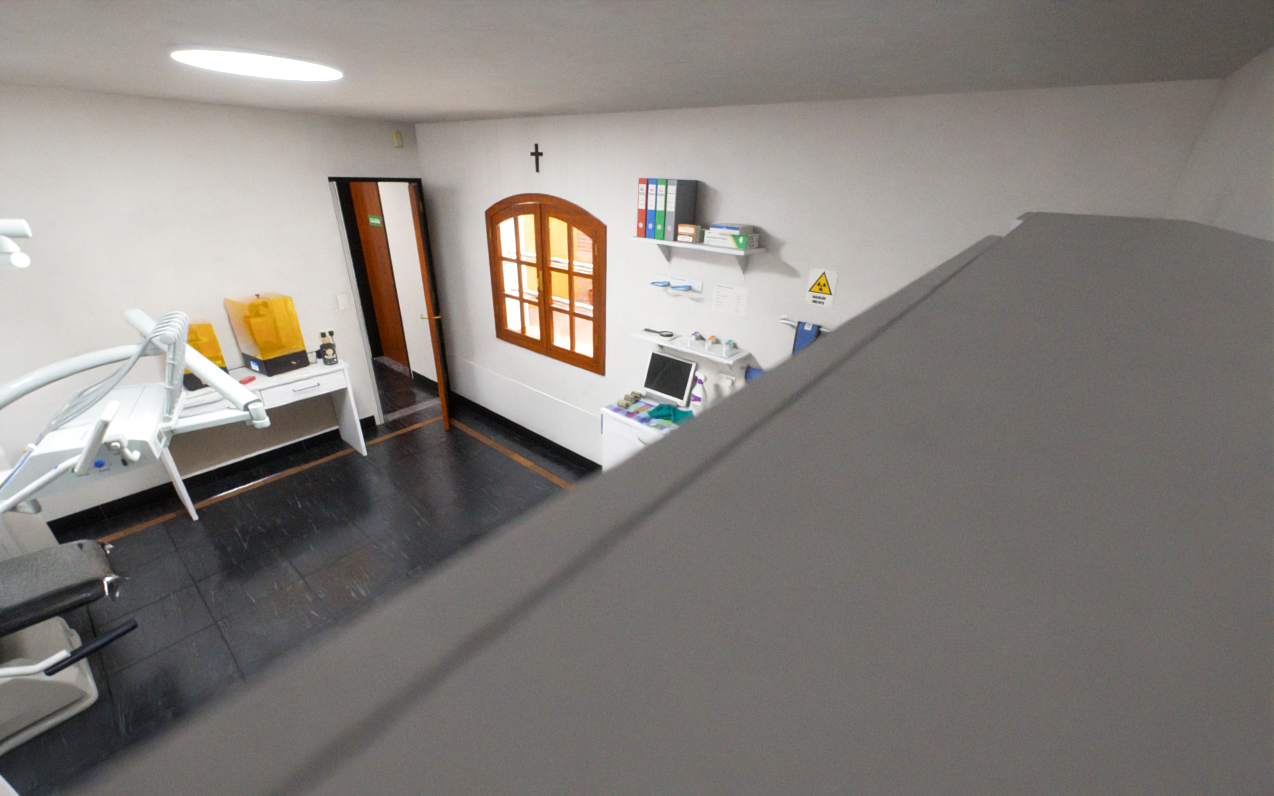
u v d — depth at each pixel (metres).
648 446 0.121
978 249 0.520
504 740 0.056
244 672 2.249
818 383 0.159
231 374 3.368
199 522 3.163
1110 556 0.088
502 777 0.053
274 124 3.244
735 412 0.140
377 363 5.787
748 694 0.062
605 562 0.082
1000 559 0.086
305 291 3.670
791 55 1.316
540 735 0.057
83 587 2.024
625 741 0.057
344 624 2.500
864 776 0.054
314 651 0.067
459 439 4.237
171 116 2.870
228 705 0.060
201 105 2.953
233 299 3.349
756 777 0.054
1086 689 0.064
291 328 3.670
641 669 0.065
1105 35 1.049
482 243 3.841
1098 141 1.586
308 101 2.712
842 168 2.079
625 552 0.085
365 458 3.915
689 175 2.538
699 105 2.314
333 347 3.554
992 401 0.150
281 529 3.128
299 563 2.869
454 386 4.835
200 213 3.092
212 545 2.979
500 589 0.078
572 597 0.075
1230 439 0.132
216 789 0.052
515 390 4.170
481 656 0.066
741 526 0.092
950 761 0.056
